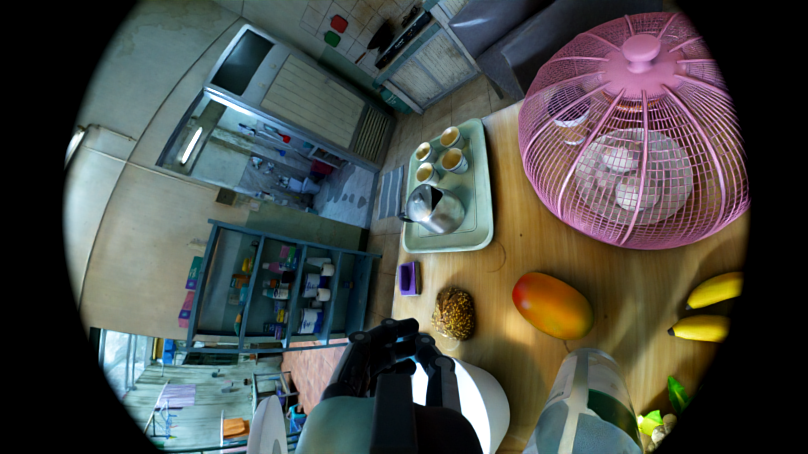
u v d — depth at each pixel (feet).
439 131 5.934
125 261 2.532
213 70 3.990
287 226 5.349
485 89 4.936
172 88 3.394
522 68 1.927
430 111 6.661
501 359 0.984
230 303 3.836
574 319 0.668
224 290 3.951
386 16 5.055
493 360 1.014
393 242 6.021
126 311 2.352
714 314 0.366
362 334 0.441
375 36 5.353
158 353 7.126
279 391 8.083
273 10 4.697
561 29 1.524
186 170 6.032
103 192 2.313
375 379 0.449
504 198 1.299
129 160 2.750
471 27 2.892
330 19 5.149
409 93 6.235
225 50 4.085
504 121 1.464
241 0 4.185
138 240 2.793
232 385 8.052
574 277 0.859
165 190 3.317
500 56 2.828
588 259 0.833
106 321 1.996
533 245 1.070
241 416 6.480
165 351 6.315
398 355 0.496
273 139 12.224
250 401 7.723
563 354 0.773
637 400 0.468
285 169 15.105
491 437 0.548
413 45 4.491
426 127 6.542
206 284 3.694
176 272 3.278
